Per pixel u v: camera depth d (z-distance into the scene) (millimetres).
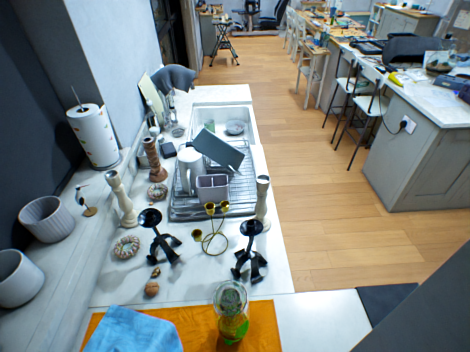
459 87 1936
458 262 105
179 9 4144
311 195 2383
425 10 5212
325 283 1750
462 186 2046
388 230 2081
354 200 2333
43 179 843
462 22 3693
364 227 2105
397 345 148
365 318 743
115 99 1078
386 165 2220
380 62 2446
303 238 2025
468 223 2132
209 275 843
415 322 132
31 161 795
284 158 2811
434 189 2059
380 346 165
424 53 2283
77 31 819
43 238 739
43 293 652
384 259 1885
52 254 737
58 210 732
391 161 2149
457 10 3763
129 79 1247
